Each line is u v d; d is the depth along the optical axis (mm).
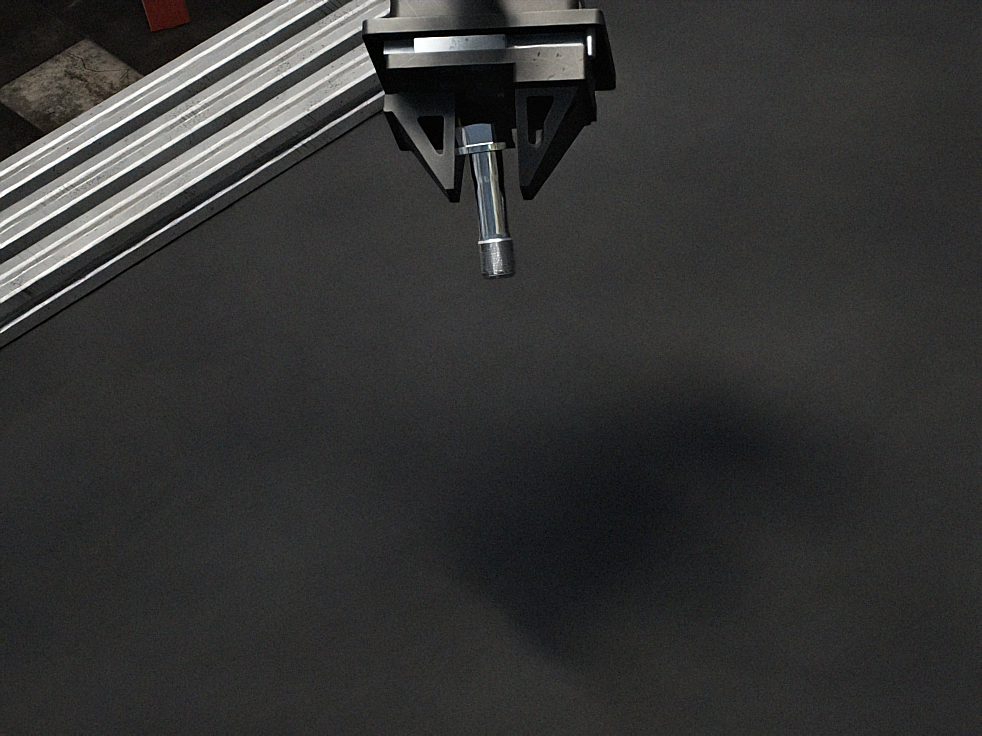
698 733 1200
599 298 1446
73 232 1531
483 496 1344
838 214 1463
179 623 1315
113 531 1375
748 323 1407
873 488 1298
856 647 1222
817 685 1209
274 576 1328
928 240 1432
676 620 1255
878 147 1501
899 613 1233
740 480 1319
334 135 1601
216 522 1366
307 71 1625
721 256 1454
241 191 1573
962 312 1383
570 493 1334
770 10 1624
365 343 1453
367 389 1423
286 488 1376
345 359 1446
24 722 1283
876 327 1386
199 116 1597
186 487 1390
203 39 3251
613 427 1365
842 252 1437
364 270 1502
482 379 1412
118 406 1451
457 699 1243
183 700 1275
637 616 1262
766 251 1450
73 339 1503
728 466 1328
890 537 1271
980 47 1556
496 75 1147
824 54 1579
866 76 1555
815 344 1385
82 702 1286
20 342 1510
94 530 1378
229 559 1343
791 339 1391
